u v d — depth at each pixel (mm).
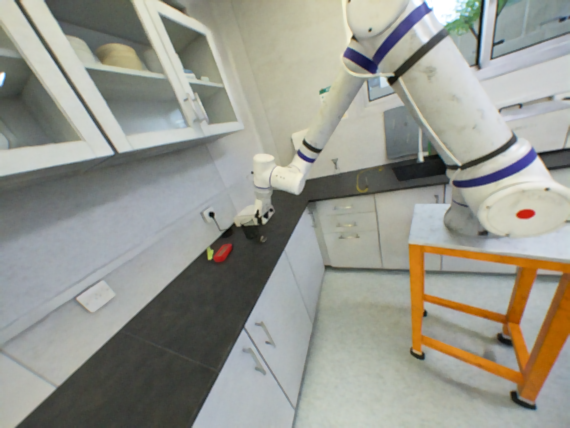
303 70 1582
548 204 398
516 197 417
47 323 634
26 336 593
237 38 1645
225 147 1556
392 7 375
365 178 1524
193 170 1242
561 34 1065
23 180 523
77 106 537
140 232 919
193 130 899
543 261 518
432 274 1468
